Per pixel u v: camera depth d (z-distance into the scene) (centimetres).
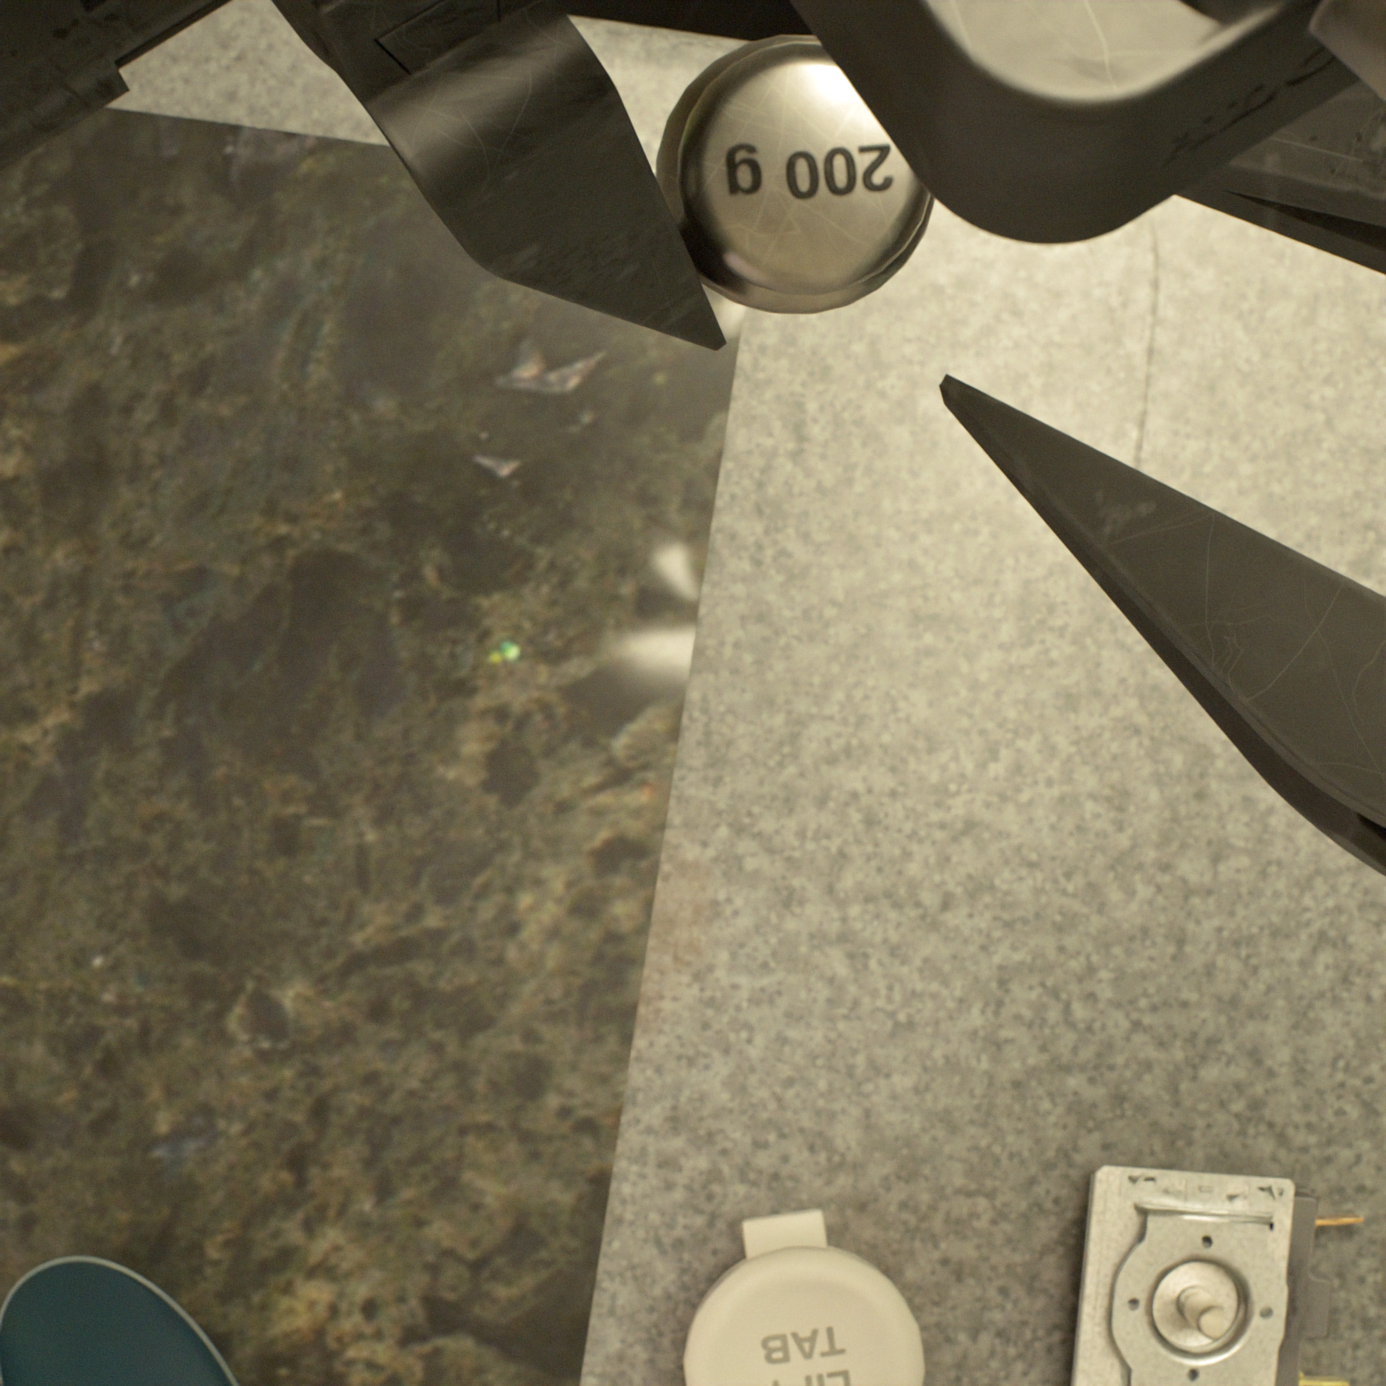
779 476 62.0
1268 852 61.7
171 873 61.6
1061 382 62.1
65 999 61.5
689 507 61.9
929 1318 61.3
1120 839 61.7
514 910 61.6
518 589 61.8
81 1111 61.4
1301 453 62.0
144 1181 61.4
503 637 61.8
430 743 61.7
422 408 61.9
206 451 61.9
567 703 61.7
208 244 62.1
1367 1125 61.5
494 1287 61.3
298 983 61.5
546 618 61.8
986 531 61.9
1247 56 19.5
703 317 35.4
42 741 61.7
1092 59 19.2
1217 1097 61.5
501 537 61.8
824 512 62.0
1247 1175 61.4
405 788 61.7
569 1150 61.4
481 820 61.6
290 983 61.5
